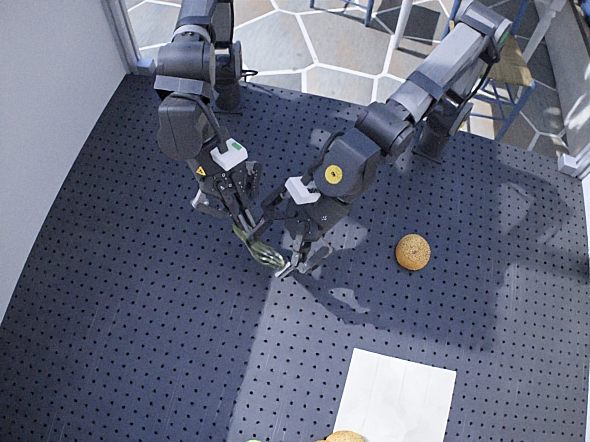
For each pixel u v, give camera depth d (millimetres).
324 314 811
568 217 924
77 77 866
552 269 862
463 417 724
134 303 806
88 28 843
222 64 886
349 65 2257
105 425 704
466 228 901
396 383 754
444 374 762
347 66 2253
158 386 738
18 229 787
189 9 564
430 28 2452
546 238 896
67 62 811
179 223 886
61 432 683
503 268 861
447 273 854
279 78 2194
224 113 1019
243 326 796
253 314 807
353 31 2393
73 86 861
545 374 757
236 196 686
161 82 522
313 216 622
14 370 727
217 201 912
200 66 519
